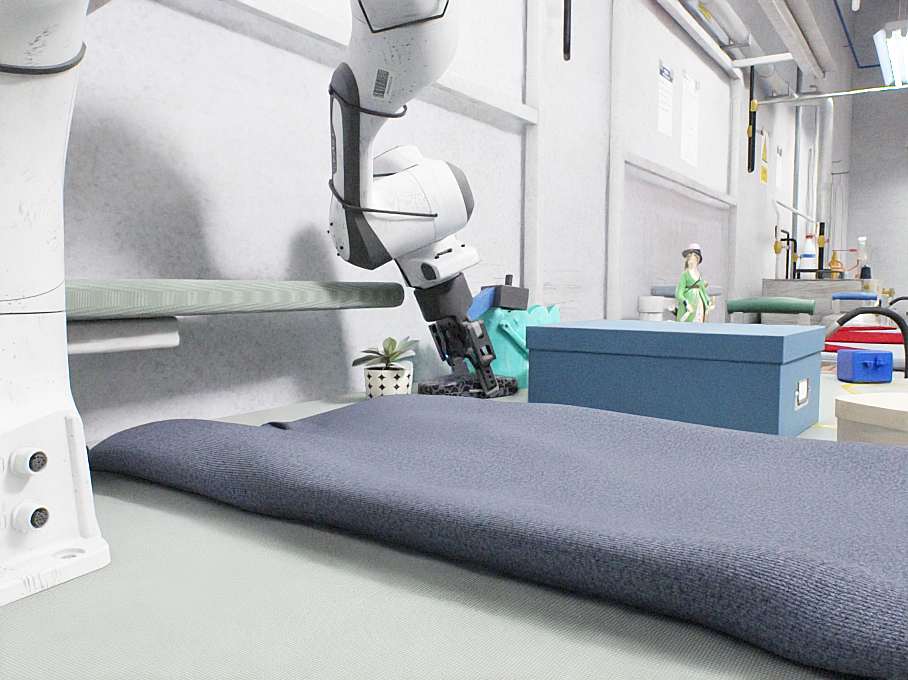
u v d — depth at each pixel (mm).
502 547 394
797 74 4563
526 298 1113
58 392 448
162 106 919
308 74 1127
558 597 398
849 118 7520
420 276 1042
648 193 2454
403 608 383
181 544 476
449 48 799
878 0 7499
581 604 389
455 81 1382
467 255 1014
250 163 1039
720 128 3209
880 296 4068
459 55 1473
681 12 2524
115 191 871
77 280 671
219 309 809
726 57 3060
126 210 884
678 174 2571
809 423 876
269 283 876
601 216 2122
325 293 957
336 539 487
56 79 419
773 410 764
